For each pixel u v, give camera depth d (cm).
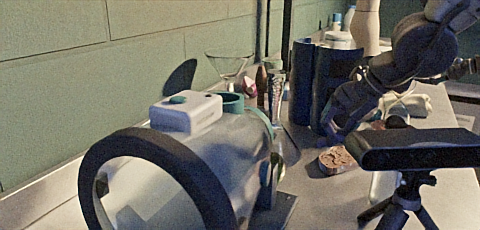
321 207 52.3
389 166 34.9
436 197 55.0
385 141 35.1
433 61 34.8
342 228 47.8
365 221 49.3
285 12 121.1
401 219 37.8
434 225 38.3
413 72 34.9
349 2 281.1
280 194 53.4
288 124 82.9
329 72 70.5
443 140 35.5
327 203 53.2
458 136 36.4
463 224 48.8
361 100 39.8
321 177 60.4
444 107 95.3
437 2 33.5
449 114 90.2
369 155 34.2
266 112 74.9
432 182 37.9
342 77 70.0
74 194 54.4
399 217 37.9
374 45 110.9
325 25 220.6
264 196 49.1
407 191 37.8
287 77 121.4
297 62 77.7
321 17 205.8
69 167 52.6
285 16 121.6
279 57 138.8
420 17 36.4
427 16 34.6
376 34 109.9
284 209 49.8
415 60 35.3
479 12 32.5
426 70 35.3
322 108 74.6
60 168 51.2
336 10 247.6
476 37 250.7
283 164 53.4
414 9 262.3
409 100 89.1
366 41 110.4
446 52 34.2
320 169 63.0
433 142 35.0
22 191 46.2
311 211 51.3
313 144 72.7
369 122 84.6
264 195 49.1
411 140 35.4
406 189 37.9
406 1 263.0
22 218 46.9
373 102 38.6
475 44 252.4
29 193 47.2
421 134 36.8
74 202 53.0
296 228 47.7
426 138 35.9
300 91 79.1
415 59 35.3
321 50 71.4
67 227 47.6
